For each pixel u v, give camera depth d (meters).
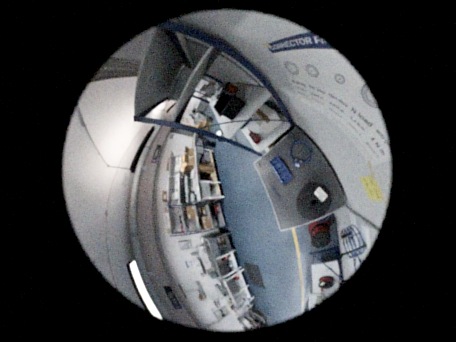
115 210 0.550
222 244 2.072
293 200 0.492
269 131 0.688
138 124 1.279
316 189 0.305
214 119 4.267
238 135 2.510
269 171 0.709
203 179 3.414
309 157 0.411
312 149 0.397
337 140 0.134
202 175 3.196
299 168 0.487
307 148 0.431
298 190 0.474
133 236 0.704
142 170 1.831
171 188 2.550
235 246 1.979
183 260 1.289
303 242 0.693
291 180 0.534
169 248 1.341
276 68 0.120
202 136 4.641
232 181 2.523
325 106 0.094
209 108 5.588
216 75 0.699
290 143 0.552
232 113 0.514
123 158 0.969
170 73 0.253
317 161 0.365
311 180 0.398
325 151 0.301
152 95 0.253
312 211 0.294
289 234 0.980
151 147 2.603
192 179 2.975
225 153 2.975
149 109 0.296
